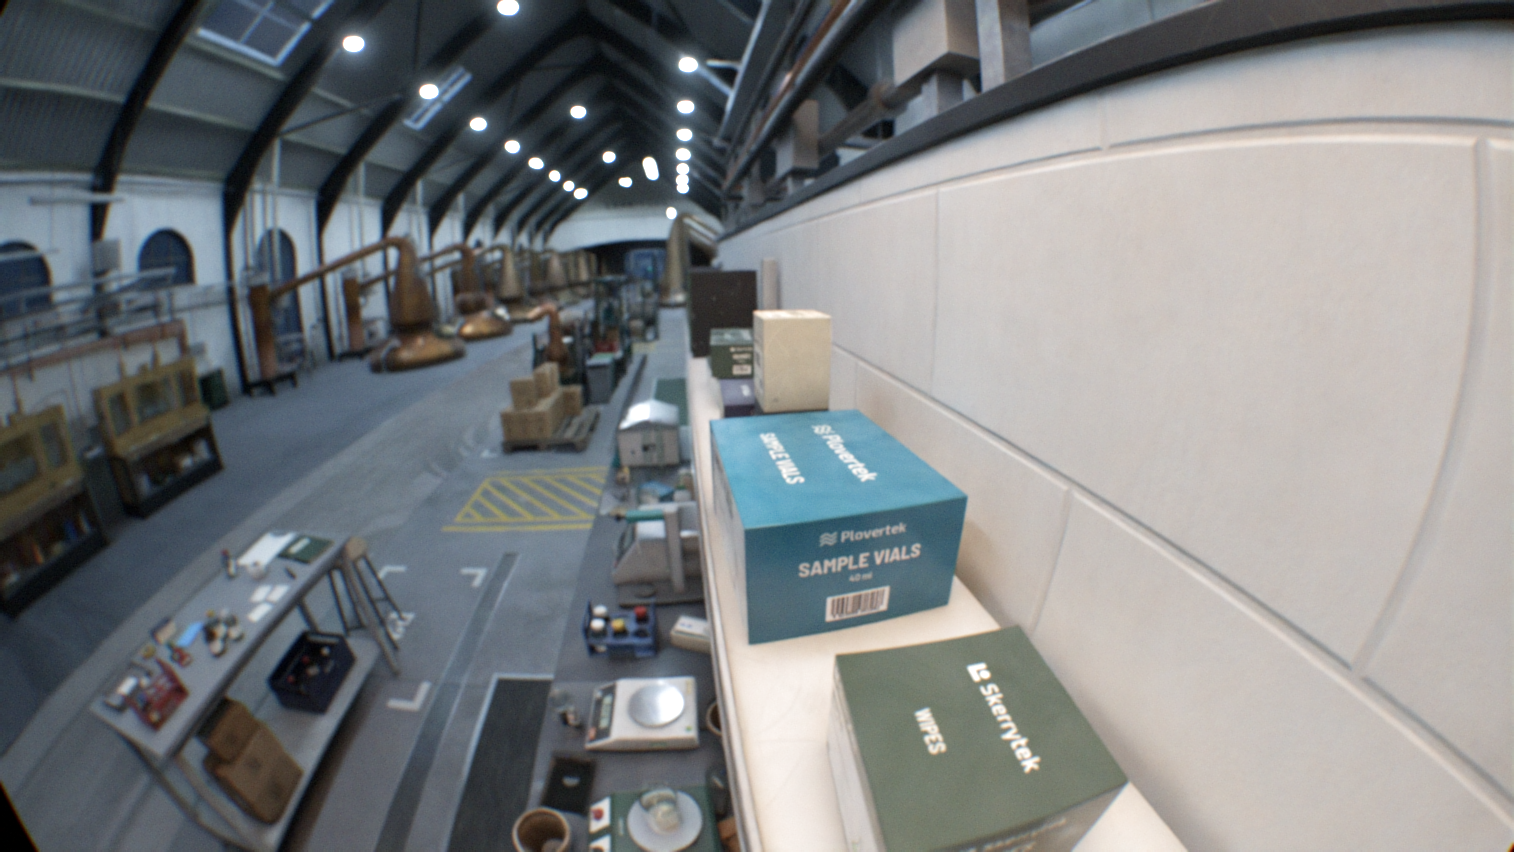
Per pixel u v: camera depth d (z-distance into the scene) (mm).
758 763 249
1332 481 119
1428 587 64
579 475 4494
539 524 3573
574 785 813
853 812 183
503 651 2220
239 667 872
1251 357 163
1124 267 243
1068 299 296
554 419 5305
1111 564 260
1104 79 218
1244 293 164
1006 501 380
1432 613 59
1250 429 165
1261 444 159
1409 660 64
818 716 285
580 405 5893
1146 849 146
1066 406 306
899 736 185
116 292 2185
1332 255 113
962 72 506
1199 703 173
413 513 3542
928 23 474
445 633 2267
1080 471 293
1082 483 291
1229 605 169
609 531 1899
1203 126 166
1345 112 87
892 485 384
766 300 1239
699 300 1408
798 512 344
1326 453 123
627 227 37751
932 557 371
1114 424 262
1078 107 252
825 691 307
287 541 1543
